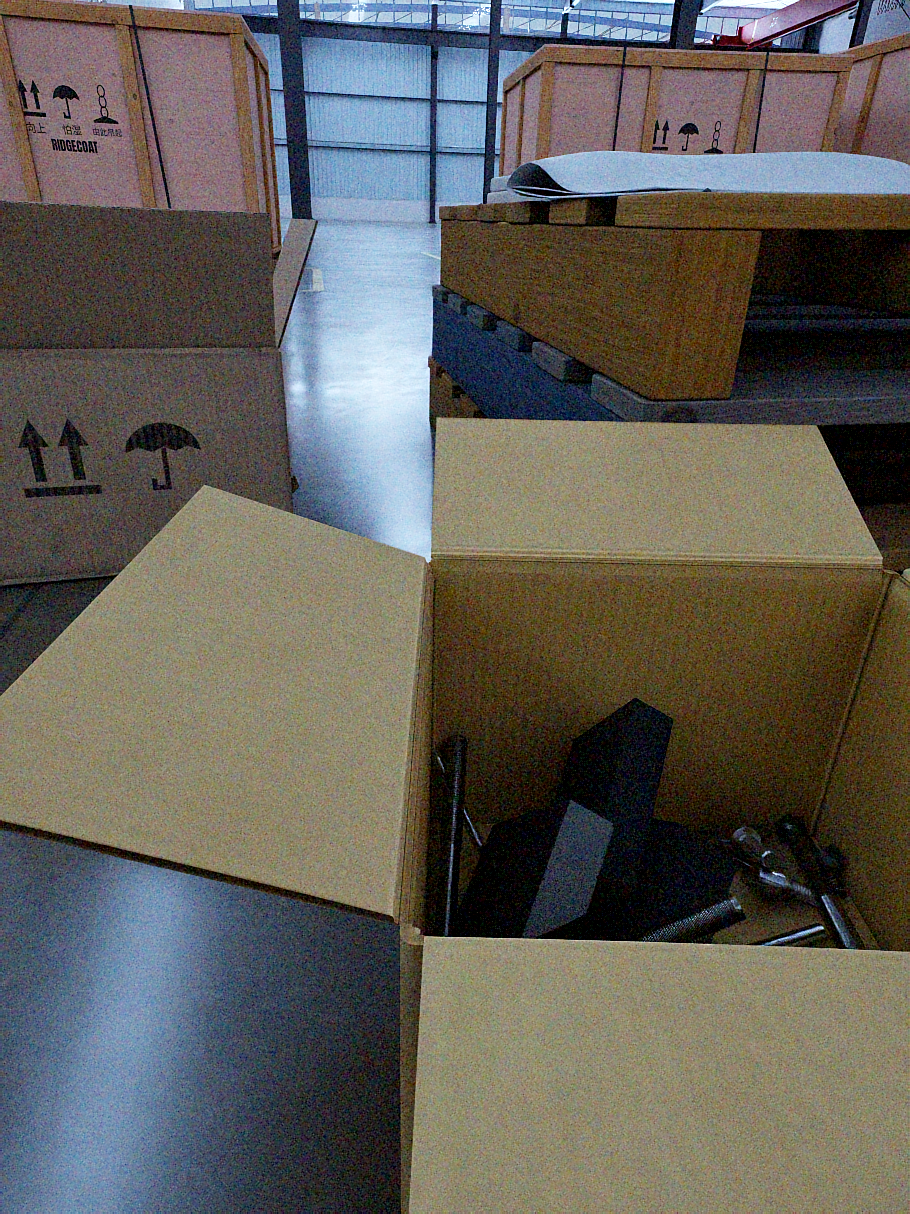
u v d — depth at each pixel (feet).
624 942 0.635
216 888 1.505
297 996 1.304
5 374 2.385
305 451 4.306
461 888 1.490
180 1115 1.136
